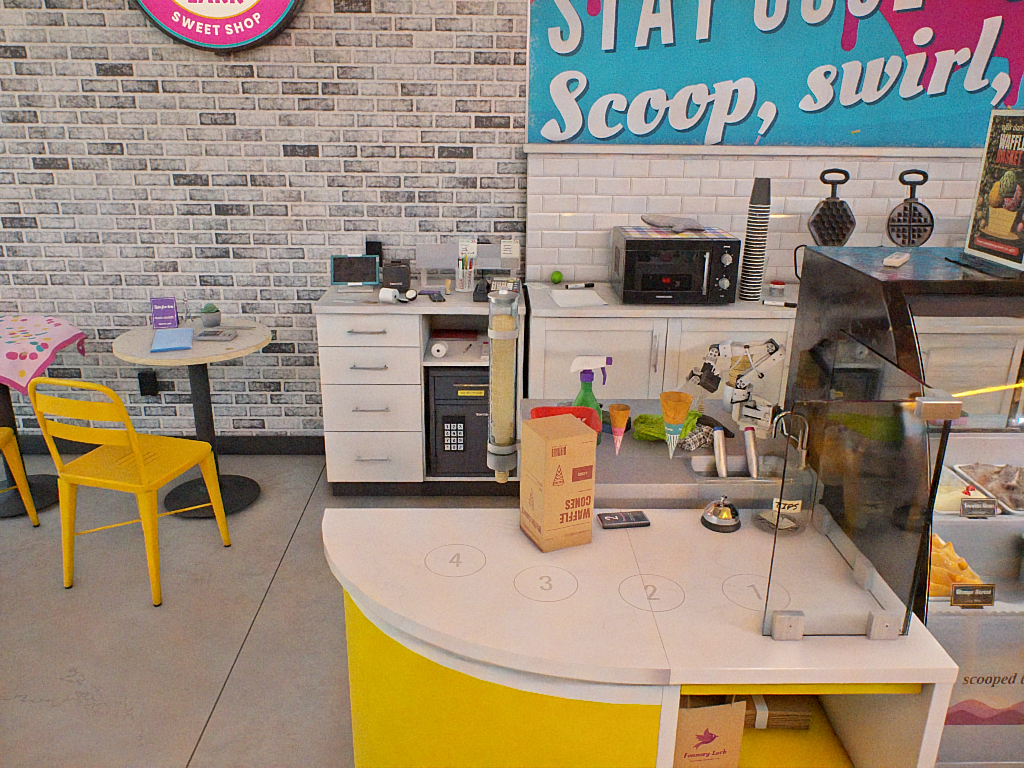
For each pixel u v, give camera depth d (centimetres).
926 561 148.3
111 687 244.7
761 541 164.2
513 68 350.4
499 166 363.8
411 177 364.6
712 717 148.4
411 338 334.3
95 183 362.6
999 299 162.3
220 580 299.8
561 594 145.7
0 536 328.0
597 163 352.6
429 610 140.7
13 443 318.8
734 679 127.7
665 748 136.4
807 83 354.5
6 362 313.5
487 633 134.8
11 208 365.4
